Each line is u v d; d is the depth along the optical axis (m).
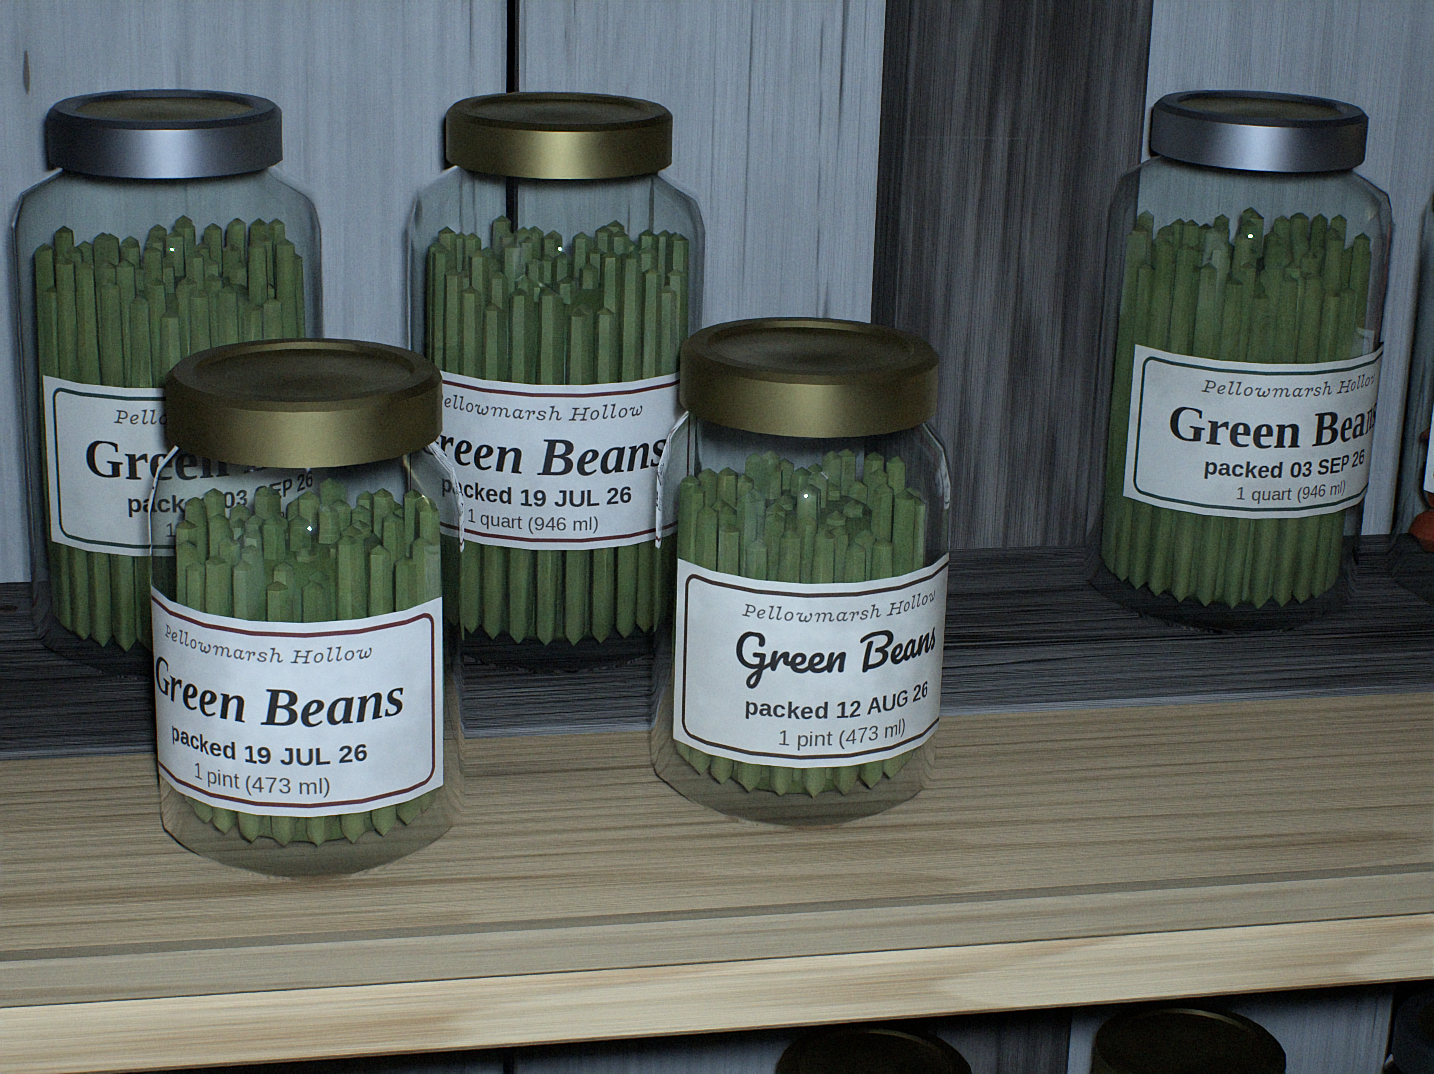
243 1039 0.608
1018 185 0.907
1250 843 0.704
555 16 0.895
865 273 0.947
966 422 0.931
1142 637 0.858
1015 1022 1.015
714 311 0.940
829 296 0.947
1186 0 0.937
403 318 0.918
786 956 0.629
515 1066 1.022
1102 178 0.913
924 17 0.882
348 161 0.896
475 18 0.890
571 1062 1.025
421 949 0.609
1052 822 0.714
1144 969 0.651
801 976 0.632
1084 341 0.931
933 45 0.886
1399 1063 0.962
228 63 0.878
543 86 0.902
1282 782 0.745
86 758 0.736
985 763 0.752
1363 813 0.726
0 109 0.868
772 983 0.631
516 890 0.663
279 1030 0.609
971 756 0.757
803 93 0.921
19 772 0.725
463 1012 0.617
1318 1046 1.093
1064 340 0.929
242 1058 0.609
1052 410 0.937
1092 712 0.793
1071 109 0.902
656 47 0.905
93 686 0.788
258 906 0.650
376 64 0.888
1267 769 0.754
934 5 0.881
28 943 0.627
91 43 0.867
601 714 0.779
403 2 0.883
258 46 0.878
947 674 0.820
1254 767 0.755
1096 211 0.916
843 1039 0.944
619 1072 1.031
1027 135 0.902
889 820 0.712
